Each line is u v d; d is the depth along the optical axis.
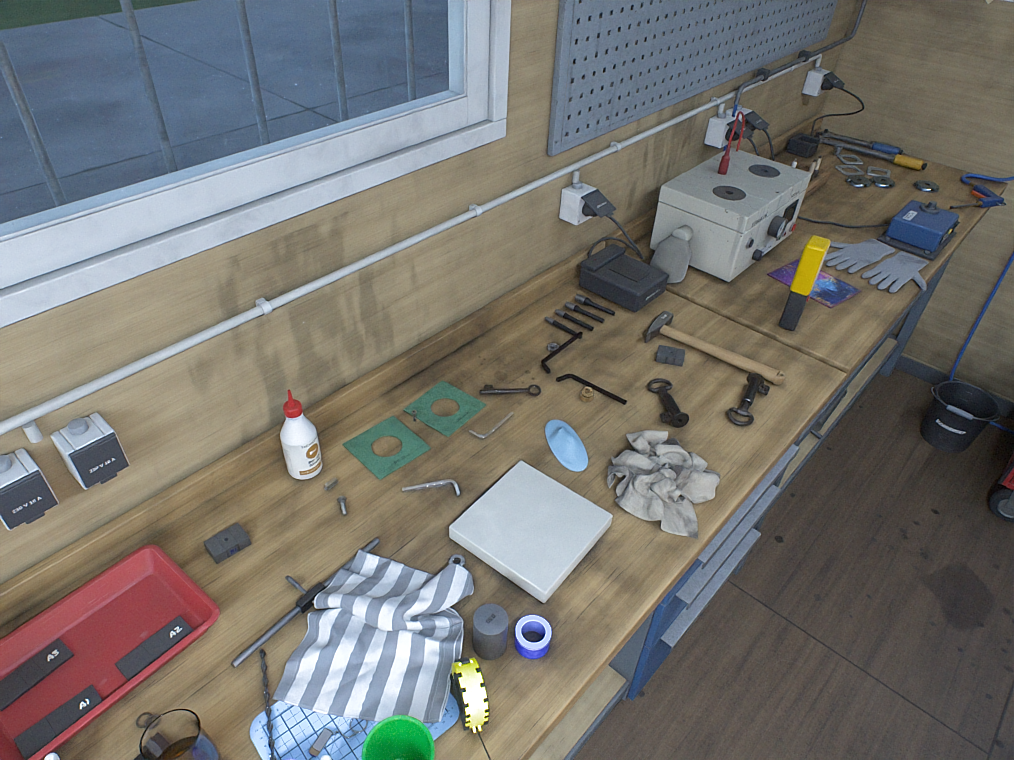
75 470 0.966
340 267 1.237
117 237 0.920
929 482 2.518
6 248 0.828
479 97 1.303
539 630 1.044
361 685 0.970
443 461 1.311
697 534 1.203
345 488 1.251
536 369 1.532
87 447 0.957
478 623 0.982
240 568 1.116
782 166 1.943
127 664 0.978
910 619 2.088
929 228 1.965
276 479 1.261
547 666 1.011
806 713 1.858
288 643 1.022
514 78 1.349
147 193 0.927
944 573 2.219
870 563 2.237
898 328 2.947
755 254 1.845
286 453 1.223
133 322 0.991
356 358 1.380
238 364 1.167
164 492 1.152
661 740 1.790
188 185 0.960
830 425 2.466
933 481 2.523
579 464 1.313
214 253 1.037
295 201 1.086
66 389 0.963
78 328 0.936
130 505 1.134
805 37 2.270
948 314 2.786
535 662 1.015
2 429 0.900
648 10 1.547
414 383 1.479
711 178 1.862
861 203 2.244
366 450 1.321
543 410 1.431
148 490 1.147
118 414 1.041
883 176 2.387
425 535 1.180
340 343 1.326
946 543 2.311
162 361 1.055
